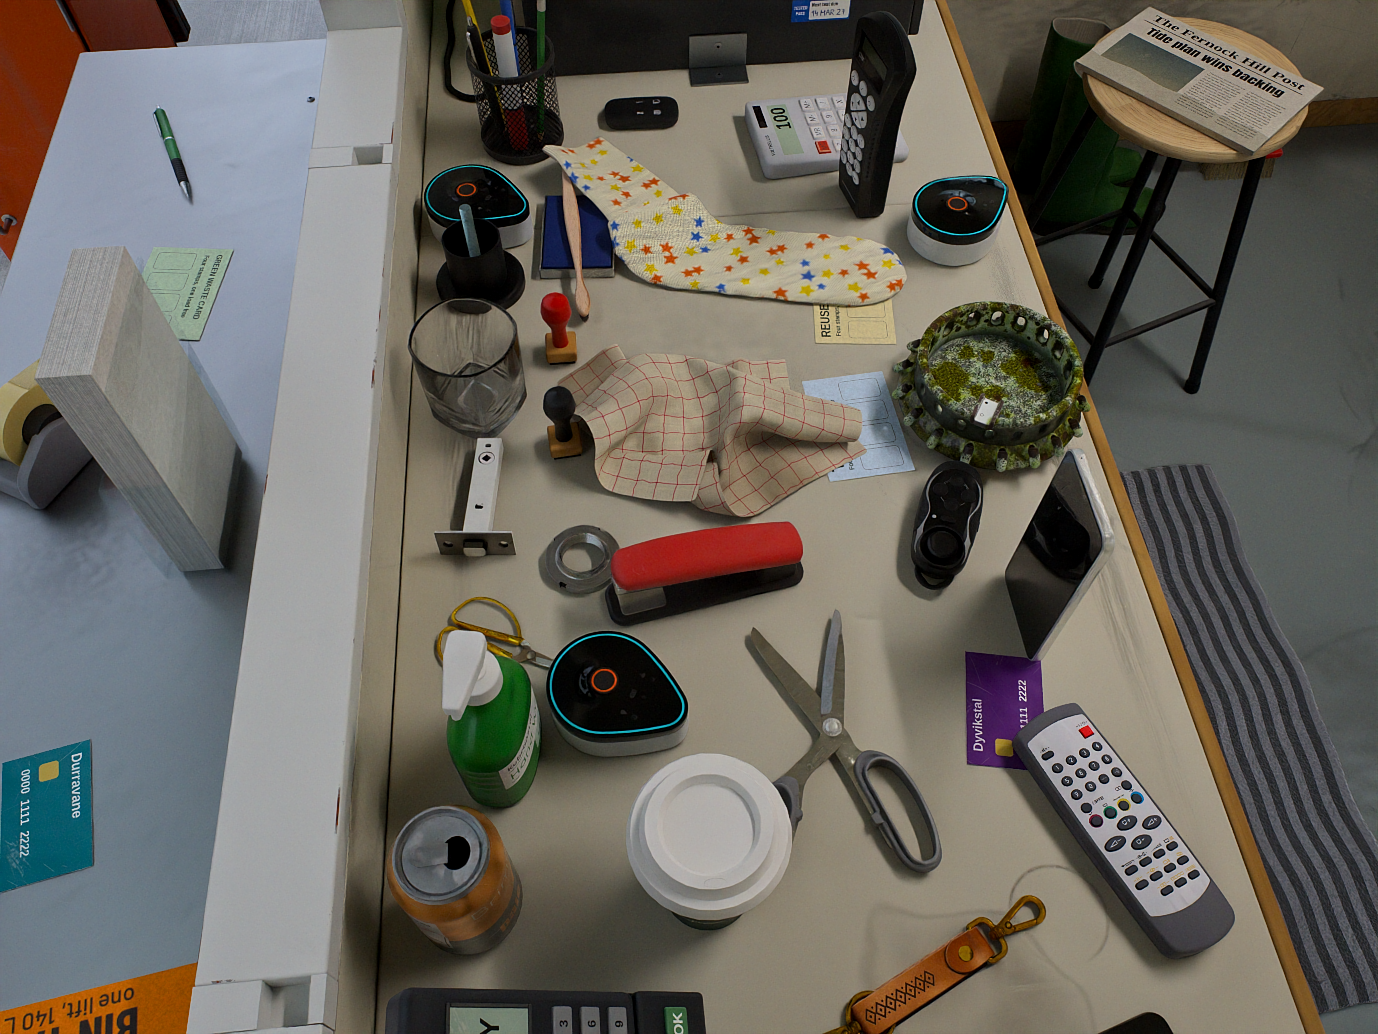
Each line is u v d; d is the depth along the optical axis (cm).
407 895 61.8
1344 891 162.0
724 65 118.8
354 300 86.9
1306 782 170.9
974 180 103.9
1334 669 181.8
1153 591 84.5
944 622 83.1
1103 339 186.9
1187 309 193.1
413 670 81.2
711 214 107.0
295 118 108.0
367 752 72.1
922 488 89.7
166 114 108.3
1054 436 88.9
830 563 85.9
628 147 112.3
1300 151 250.6
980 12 223.5
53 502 83.8
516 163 110.6
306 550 74.5
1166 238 235.8
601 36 115.0
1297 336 220.8
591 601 84.2
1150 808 73.3
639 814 64.0
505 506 88.9
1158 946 70.0
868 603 84.0
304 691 69.0
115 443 67.7
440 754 77.7
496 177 104.3
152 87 110.6
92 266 67.2
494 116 106.7
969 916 71.7
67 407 64.7
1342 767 172.8
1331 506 199.0
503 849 64.4
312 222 91.6
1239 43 170.4
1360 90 248.2
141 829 70.4
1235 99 161.4
